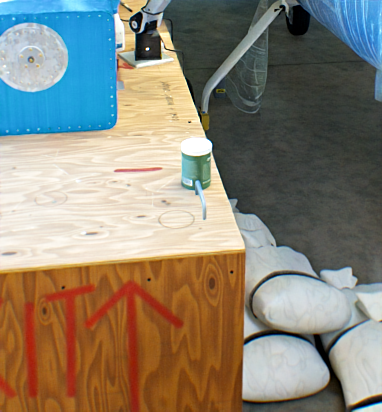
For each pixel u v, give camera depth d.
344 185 3.679
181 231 1.991
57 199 2.116
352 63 5.079
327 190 3.635
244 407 2.443
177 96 2.744
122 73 2.921
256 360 2.421
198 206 2.099
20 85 2.403
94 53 2.414
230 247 1.933
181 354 1.993
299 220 3.402
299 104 4.488
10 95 2.408
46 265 1.852
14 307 1.870
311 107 4.455
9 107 2.419
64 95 2.438
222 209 2.088
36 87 2.415
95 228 1.995
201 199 2.051
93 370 1.962
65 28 2.375
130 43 3.208
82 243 1.935
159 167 2.284
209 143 2.171
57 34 2.376
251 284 2.539
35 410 1.968
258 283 2.519
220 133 4.137
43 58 2.384
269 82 4.768
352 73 4.925
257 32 3.938
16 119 2.435
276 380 2.400
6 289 1.851
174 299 1.940
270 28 5.662
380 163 3.879
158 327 1.956
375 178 3.744
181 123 2.552
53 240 1.944
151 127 2.521
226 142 4.046
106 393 1.989
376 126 4.252
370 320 2.492
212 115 4.333
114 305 1.915
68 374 1.952
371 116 4.364
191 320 1.967
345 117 4.346
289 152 3.963
